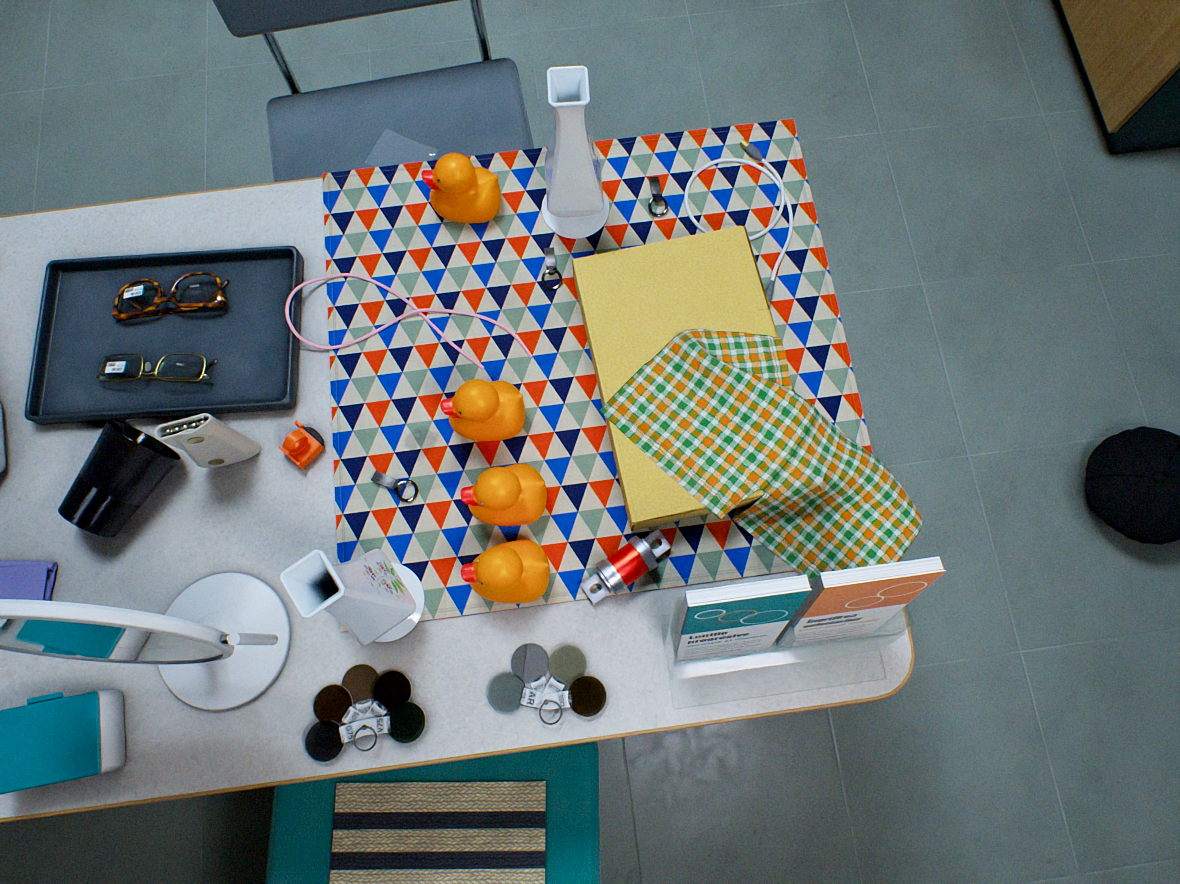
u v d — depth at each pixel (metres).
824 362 0.900
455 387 0.893
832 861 1.422
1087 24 1.758
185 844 1.432
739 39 1.922
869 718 1.490
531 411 0.885
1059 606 1.546
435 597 0.828
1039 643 1.526
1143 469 1.479
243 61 1.908
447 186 0.882
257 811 1.447
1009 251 1.761
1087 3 1.749
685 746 1.477
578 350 0.905
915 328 1.710
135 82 1.892
